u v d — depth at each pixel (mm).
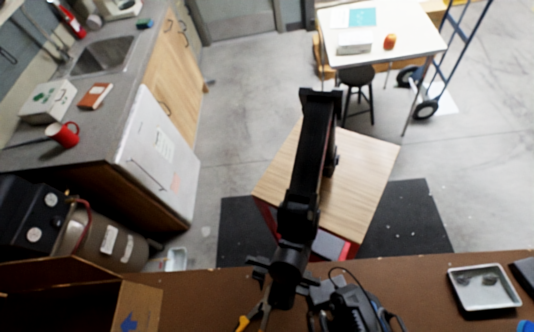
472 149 1816
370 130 2049
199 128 2384
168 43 1859
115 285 652
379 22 1534
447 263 683
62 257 494
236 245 1744
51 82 1348
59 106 1285
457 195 1667
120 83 1368
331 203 836
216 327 697
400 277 685
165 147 1593
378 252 1568
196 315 721
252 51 2876
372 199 819
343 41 1400
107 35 1683
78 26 1681
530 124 1841
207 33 2966
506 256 669
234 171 2066
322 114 476
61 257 494
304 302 693
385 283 683
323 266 732
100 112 1266
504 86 2051
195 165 2014
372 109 1941
